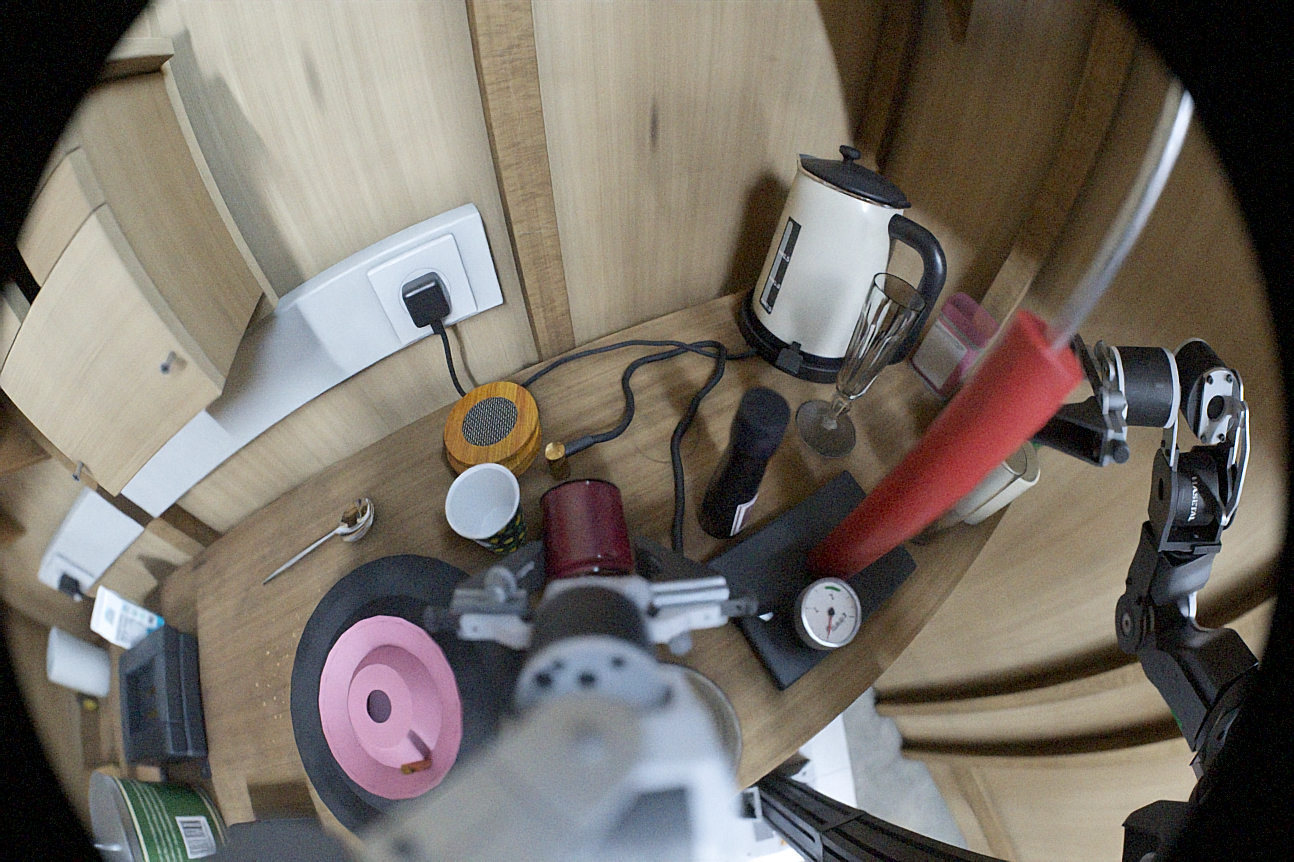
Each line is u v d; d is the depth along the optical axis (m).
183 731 0.147
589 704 0.078
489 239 0.329
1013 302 0.314
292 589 0.286
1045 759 0.332
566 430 0.384
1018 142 0.211
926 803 0.723
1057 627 0.361
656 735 0.073
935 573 0.294
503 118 0.218
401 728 0.188
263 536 0.314
